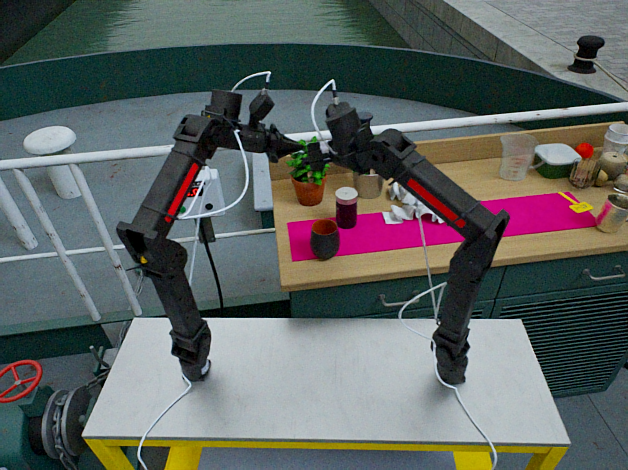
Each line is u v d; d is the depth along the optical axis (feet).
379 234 4.201
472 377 3.427
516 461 5.253
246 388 3.417
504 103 11.553
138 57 13.166
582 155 5.048
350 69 13.207
